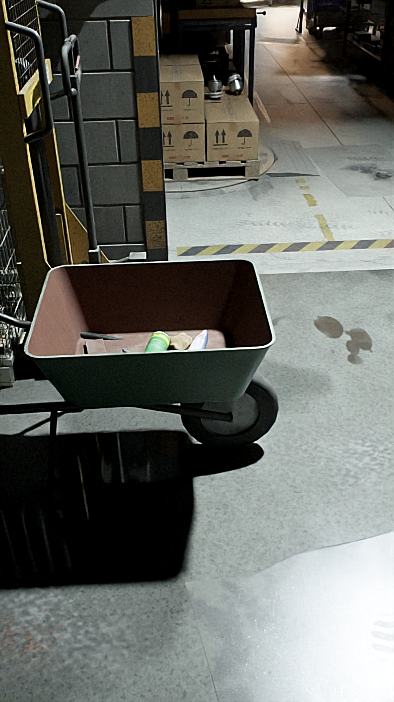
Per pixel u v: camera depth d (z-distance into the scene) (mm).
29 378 2675
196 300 2241
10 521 2046
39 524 2034
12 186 2277
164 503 2096
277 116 5981
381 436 2341
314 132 5532
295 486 2147
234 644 1688
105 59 2787
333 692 1580
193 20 5223
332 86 6944
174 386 1875
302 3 9735
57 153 2814
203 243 3728
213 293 2236
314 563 1892
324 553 1921
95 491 2145
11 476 2210
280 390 2576
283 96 6615
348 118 5879
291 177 4616
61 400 2550
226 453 2283
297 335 2906
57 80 2825
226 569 1882
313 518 2033
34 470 2232
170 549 1944
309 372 2673
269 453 2279
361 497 2101
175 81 4135
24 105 2128
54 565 1904
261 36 9766
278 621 1741
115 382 1845
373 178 4566
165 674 1626
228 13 5168
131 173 3069
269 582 1842
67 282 2201
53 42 2741
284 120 5864
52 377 1816
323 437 2343
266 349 1784
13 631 1731
